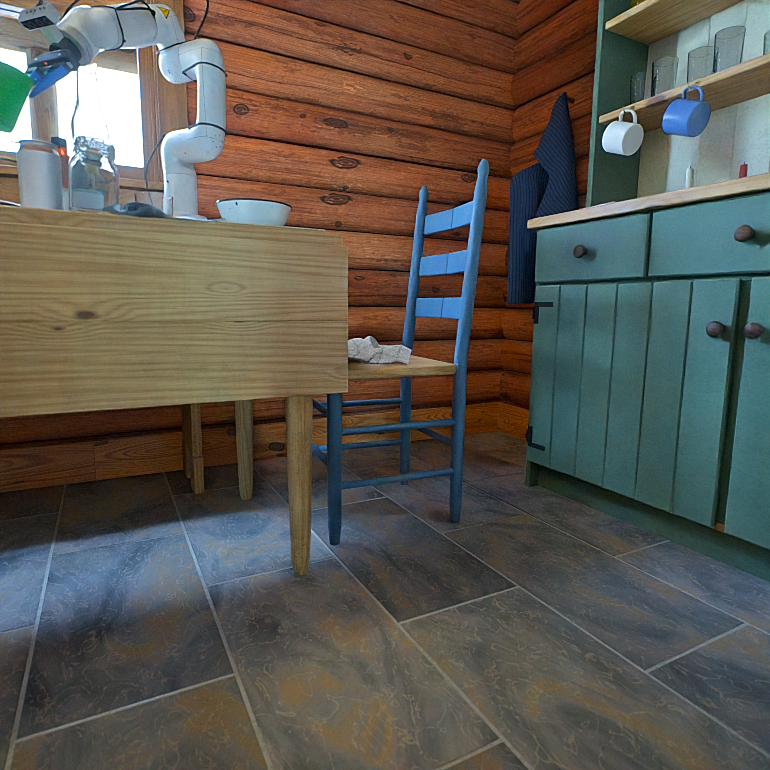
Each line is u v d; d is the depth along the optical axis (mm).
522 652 930
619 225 1397
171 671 872
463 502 1642
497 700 816
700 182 1646
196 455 1681
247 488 1634
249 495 1644
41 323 838
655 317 1321
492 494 1716
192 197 1343
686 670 889
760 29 1475
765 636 985
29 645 933
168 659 901
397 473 1920
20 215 830
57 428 1745
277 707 796
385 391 2307
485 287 2486
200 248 933
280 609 1053
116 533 1391
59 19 1095
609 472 1470
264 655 914
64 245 838
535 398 1709
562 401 1608
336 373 1088
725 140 1574
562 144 2041
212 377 973
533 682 856
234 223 988
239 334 985
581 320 1526
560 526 1470
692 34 1641
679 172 1703
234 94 1866
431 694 827
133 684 841
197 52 1239
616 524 1489
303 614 1037
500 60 2364
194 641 950
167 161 1314
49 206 928
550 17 2221
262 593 1110
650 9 1556
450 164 2326
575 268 1535
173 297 923
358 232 2175
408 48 2157
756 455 1132
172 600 1080
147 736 740
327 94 2021
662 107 1571
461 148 2325
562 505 1627
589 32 2059
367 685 845
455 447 1450
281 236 1026
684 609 1070
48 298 838
